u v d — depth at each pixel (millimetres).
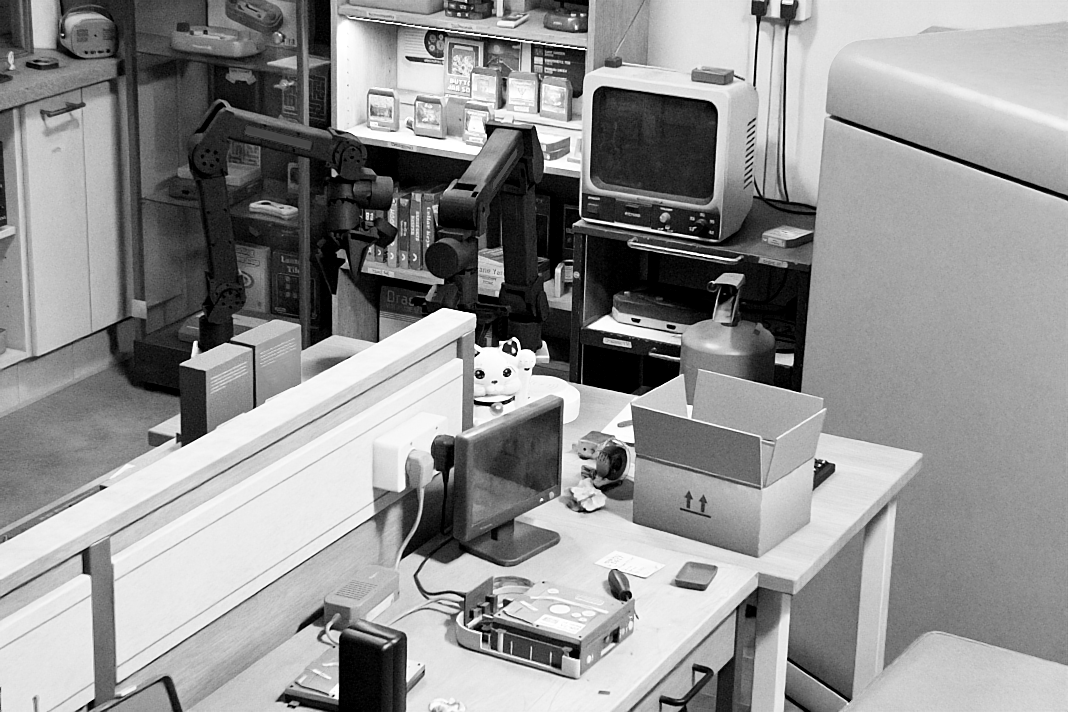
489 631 3172
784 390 3589
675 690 3232
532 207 4151
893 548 4286
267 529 3083
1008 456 3984
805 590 4539
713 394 3656
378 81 5900
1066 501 3877
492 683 3058
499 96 5783
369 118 5802
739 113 5154
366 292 6032
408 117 5828
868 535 3912
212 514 2958
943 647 3847
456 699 3014
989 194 3938
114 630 2816
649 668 3110
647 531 3560
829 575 4466
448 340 3445
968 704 3668
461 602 3226
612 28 5442
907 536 4247
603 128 5276
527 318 4257
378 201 4213
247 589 3066
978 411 4034
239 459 2991
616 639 3177
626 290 5524
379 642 2830
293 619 3210
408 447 3303
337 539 3279
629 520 3598
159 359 6131
